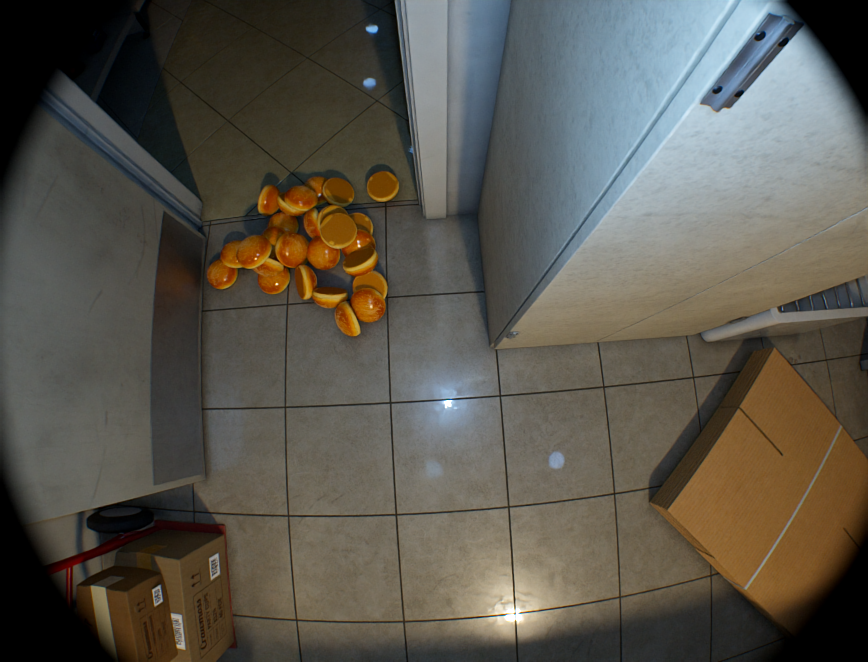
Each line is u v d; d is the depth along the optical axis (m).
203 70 1.394
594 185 0.313
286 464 1.039
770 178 0.237
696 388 1.093
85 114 0.683
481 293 1.158
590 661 0.907
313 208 1.127
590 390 1.092
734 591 0.943
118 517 0.841
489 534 0.999
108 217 0.742
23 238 0.513
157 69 1.410
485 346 1.121
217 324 1.130
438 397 1.086
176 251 1.015
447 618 0.942
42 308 0.553
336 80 1.359
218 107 1.337
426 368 1.105
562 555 0.984
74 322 0.630
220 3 1.516
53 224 0.583
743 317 0.806
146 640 0.624
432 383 1.095
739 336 1.031
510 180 0.660
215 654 0.801
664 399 1.086
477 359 1.112
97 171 0.703
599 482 1.031
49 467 0.519
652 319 0.762
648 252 0.386
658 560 0.975
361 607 0.947
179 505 1.000
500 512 1.013
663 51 0.185
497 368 1.108
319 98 1.337
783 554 0.874
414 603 0.952
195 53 1.425
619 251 0.381
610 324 0.786
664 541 0.988
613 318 0.725
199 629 0.769
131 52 1.452
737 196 0.266
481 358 1.113
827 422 0.963
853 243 0.358
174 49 1.439
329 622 0.934
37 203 0.542
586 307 0.621
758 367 1.025
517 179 0.605
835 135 0.180
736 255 0.400
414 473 1.037
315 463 1.040
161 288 0.934
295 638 0.919
